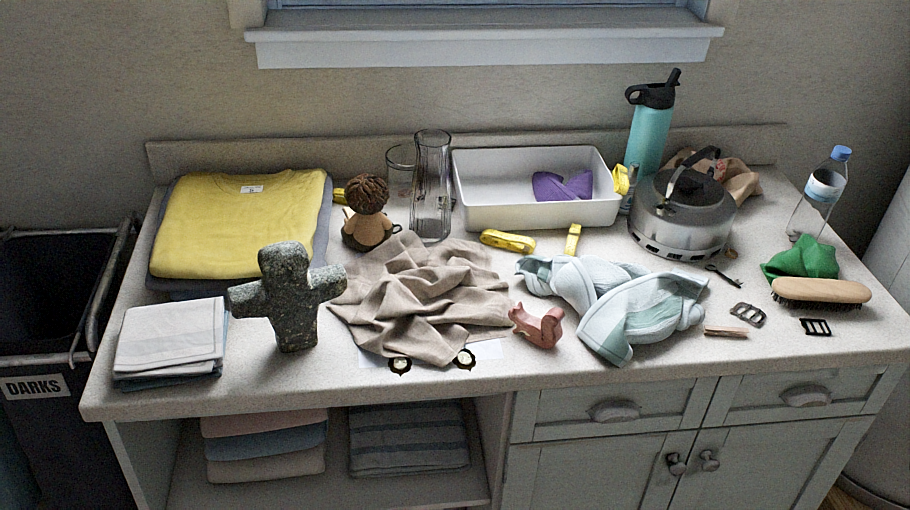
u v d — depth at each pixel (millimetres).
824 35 1478
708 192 1339
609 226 1421
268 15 1357
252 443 1349
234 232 1265
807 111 1589
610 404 1198
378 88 1426
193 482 1403
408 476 1433
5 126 1377
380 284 1181
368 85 1419
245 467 1383
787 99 1563
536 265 1278
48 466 1445
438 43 1370
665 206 1311
